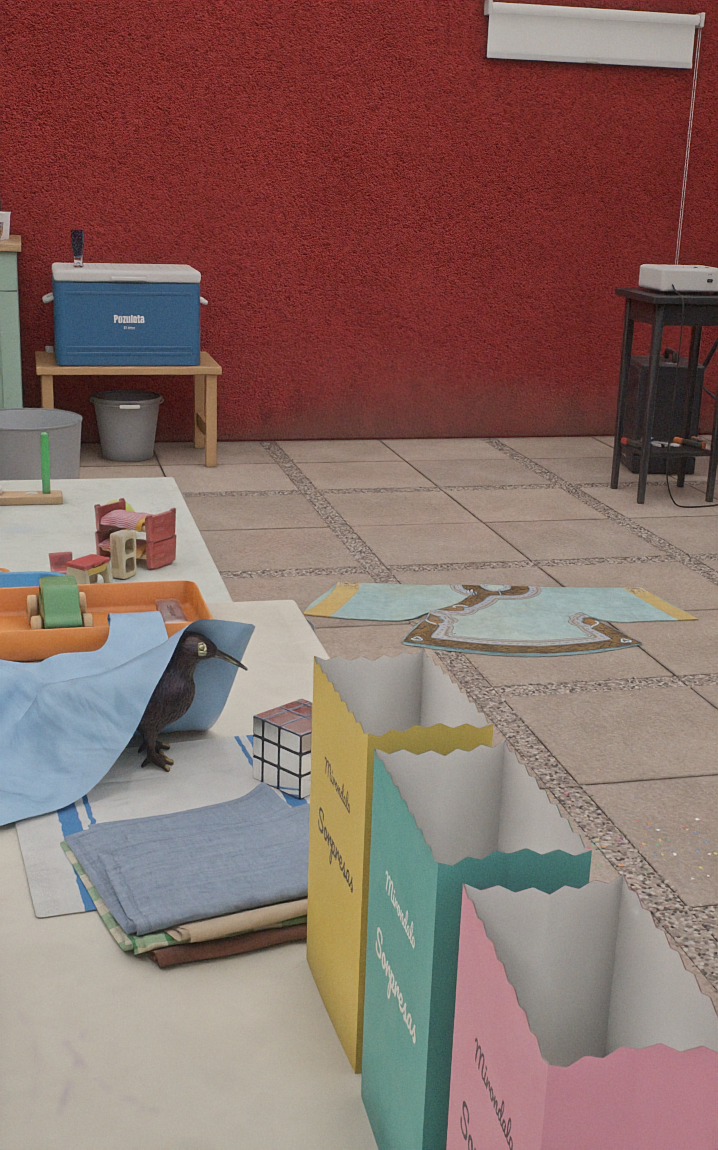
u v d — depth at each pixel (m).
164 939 0.875
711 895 2.440
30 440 4.007
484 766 0.704
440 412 6.418
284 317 6.112
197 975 0.859
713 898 2.430
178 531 2.488
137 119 5.718
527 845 0.679
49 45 5.555
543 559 4.512
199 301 5.510
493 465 5.913
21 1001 0.827
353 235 6.073
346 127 5.926
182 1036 0.799
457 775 0.699
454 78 5.969
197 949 0.871
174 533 2.276
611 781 2.883
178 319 5.494
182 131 5.774
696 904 2.408
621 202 6.315
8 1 5.472
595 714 3.236
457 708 0.782
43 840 1.019
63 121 5.654
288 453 6.018
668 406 5.756
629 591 4.179
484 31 5.939
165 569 2.256
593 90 6.127
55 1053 0.780
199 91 5.742
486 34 5.945
